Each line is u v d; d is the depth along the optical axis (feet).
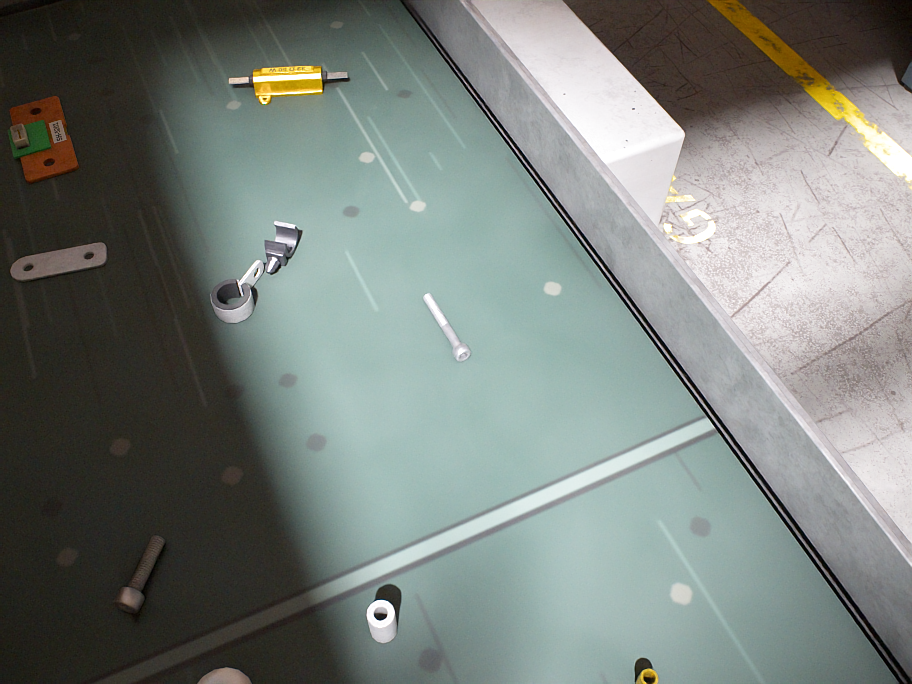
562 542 1.424
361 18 2.270
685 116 6.331
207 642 1.323
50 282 1.737
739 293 5.358
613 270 1.744
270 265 1.724
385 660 1.310
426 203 1.874
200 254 1.783
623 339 1.667
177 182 1.906
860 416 4.845
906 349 5.120
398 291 1.731
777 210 5.781
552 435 1.542
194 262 1.770
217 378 1.606
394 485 1.482
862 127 6.288
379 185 1.905
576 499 1.470
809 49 6.835
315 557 1.405
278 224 1.761
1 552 1.402
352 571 1.392
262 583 1.379
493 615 1.353
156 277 1.746
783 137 6.212
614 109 2.164
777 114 6.360
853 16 7.115
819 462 1.320
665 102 6.422
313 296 1.721
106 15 2.273
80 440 1.526
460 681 1.293
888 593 1.269
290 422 1.552
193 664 1.303
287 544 1.418
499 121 2.018
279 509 1.454
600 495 1.475
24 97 2.075
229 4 2.304
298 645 1.322
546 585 1.382
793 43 6.878
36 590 1.366
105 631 1.330
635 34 6.914
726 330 1.438
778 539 1.430
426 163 1.947
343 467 1.501
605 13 7.079
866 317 5.258
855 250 5.579
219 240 1.806
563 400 1.585
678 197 5.838
